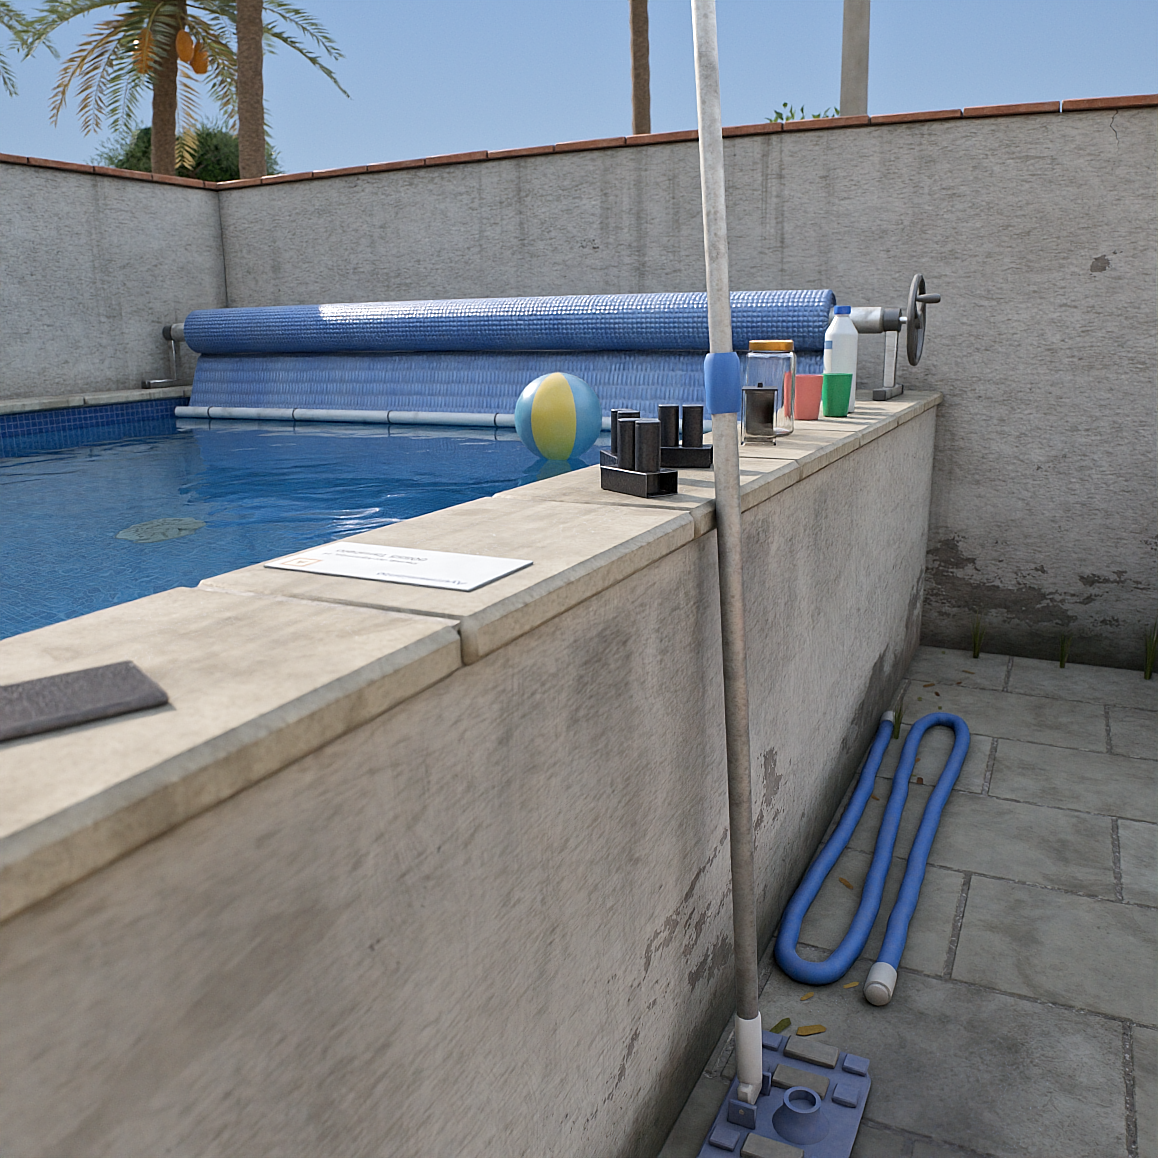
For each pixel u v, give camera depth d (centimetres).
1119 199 296.1
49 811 43.7
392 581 83.6
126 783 46.9
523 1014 91.7
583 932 102.7
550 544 98.1
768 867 175.6
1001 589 338.4
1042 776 248.7
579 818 98.8
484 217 392.2
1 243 357.9
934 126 313.9
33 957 44.4
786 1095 136.6
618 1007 114.3
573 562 90.4
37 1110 45.2
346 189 417.1
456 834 77.7
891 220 326.6
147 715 55.0
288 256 438.2
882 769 254.7
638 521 109.3
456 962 79.6
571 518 111.4
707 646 130.5
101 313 400.4
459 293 404.9
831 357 243.2
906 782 240.2
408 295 415.5
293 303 442.8
